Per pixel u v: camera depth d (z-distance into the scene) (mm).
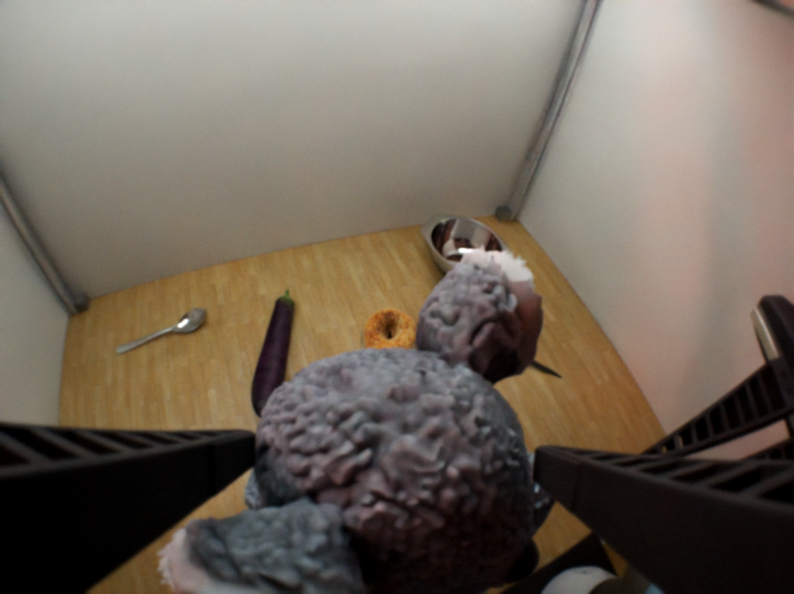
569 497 68
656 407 578
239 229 610
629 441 542
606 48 479
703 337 465
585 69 544
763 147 288
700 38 306
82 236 441
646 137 484
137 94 338
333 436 78
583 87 568
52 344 422
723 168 365
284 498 77
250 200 575
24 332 338
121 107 338
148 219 498
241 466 81
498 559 82
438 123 604
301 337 583
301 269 671
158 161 435
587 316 713
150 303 565
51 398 379
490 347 104
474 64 524
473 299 107
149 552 318
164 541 336
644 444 540
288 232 667
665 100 419
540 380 601
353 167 614
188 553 57
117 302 550
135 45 284
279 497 78
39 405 338
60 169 338
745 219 352
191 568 51
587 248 691
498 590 374
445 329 108
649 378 591
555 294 736
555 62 562
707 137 373
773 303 125
